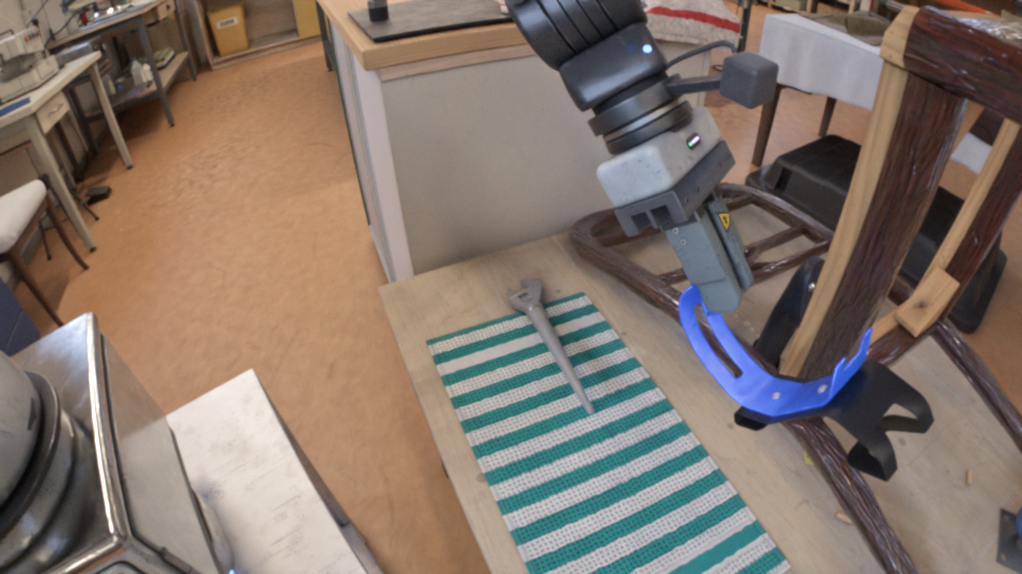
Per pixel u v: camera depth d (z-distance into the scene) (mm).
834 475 427
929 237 1468
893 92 250
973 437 512
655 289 645
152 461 344
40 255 1889
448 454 562
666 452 550
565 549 471
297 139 2559
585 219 844
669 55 798
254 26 4412
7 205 1295
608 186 309
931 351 634
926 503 458
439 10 730
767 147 2370
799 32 1670
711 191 308
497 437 575
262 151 2482
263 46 4146
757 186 1982
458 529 1023
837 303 367
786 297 518
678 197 283
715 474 523
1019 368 1219
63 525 217
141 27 2477
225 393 594
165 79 2973
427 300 755
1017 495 435
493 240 899
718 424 576
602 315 722
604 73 286
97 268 1772
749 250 742
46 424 237
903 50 225
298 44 4302
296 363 1381
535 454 556
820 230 741
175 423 555
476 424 589
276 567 429
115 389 340
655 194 293
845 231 338
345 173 2217
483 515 505
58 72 1835
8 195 1367
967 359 516
